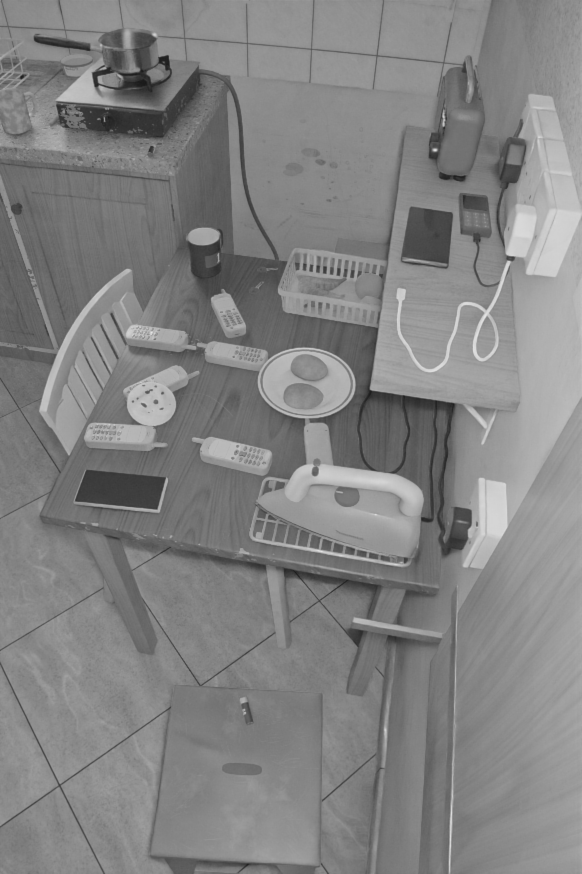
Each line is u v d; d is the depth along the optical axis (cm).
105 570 130.3
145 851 138.6
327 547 105.5
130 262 189.6
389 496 101.8
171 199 170.2
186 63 181.1
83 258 191.7
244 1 177.5
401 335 84.0
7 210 182.8
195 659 167.4
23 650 167.5
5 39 182.9
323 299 137.3
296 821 105.1
